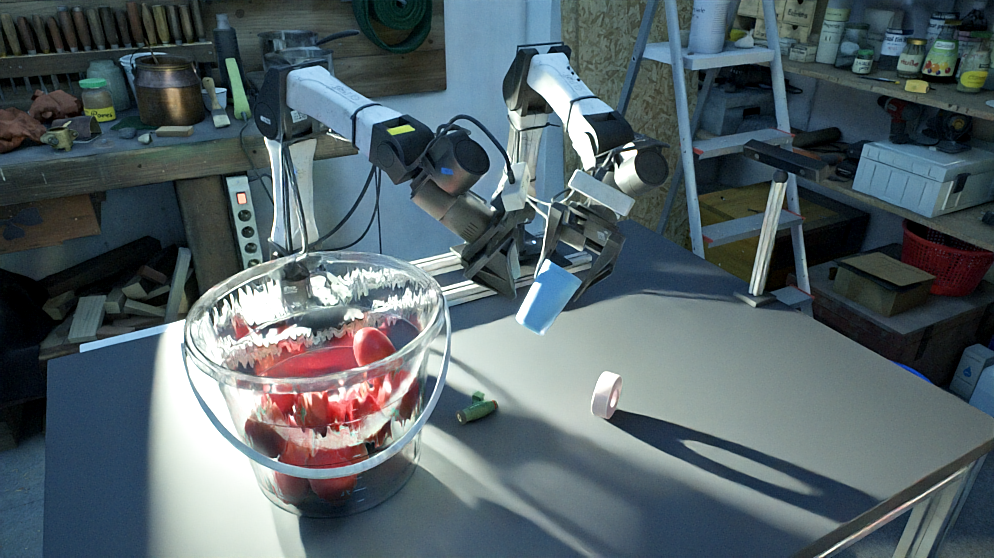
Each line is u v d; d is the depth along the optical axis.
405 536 0.863
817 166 1.186
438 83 2.769
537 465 0.974
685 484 0.943
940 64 2.141
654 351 1.225
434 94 2.805
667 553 0.842
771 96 2.884
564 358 1.205
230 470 0.963
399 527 0.875
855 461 0.983
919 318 2.172
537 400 1.102
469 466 0.971
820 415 1.072
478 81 2.869
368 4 2.437
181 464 0.973
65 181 1.789
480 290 1.386
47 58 2.105
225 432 0.774
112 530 0.869
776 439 1.023
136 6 2.163
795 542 0.857
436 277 1.467
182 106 1.988
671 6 1.891
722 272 1.492
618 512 0.898
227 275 2.121
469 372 1.168
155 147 1.858
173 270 2.317
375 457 0.796
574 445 1.010
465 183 0.873
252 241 2.067
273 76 0.984
